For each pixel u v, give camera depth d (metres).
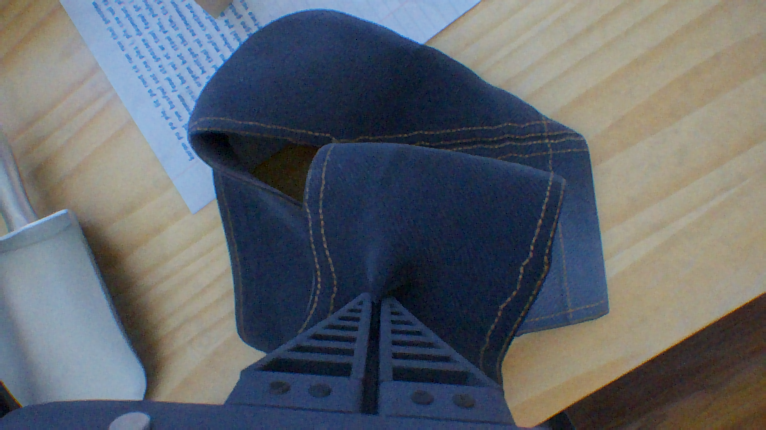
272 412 0.075
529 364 0.251
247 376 0.095
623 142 0.242
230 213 0.276
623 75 0.242
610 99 0.243
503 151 0.241
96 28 0.294
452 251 0.159
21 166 0.305
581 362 0.246
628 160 0.242
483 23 0.254
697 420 0.781
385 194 0.170
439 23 0.257
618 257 0.243
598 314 0.240
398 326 0.133
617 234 0.243
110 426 0.068
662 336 0.240
